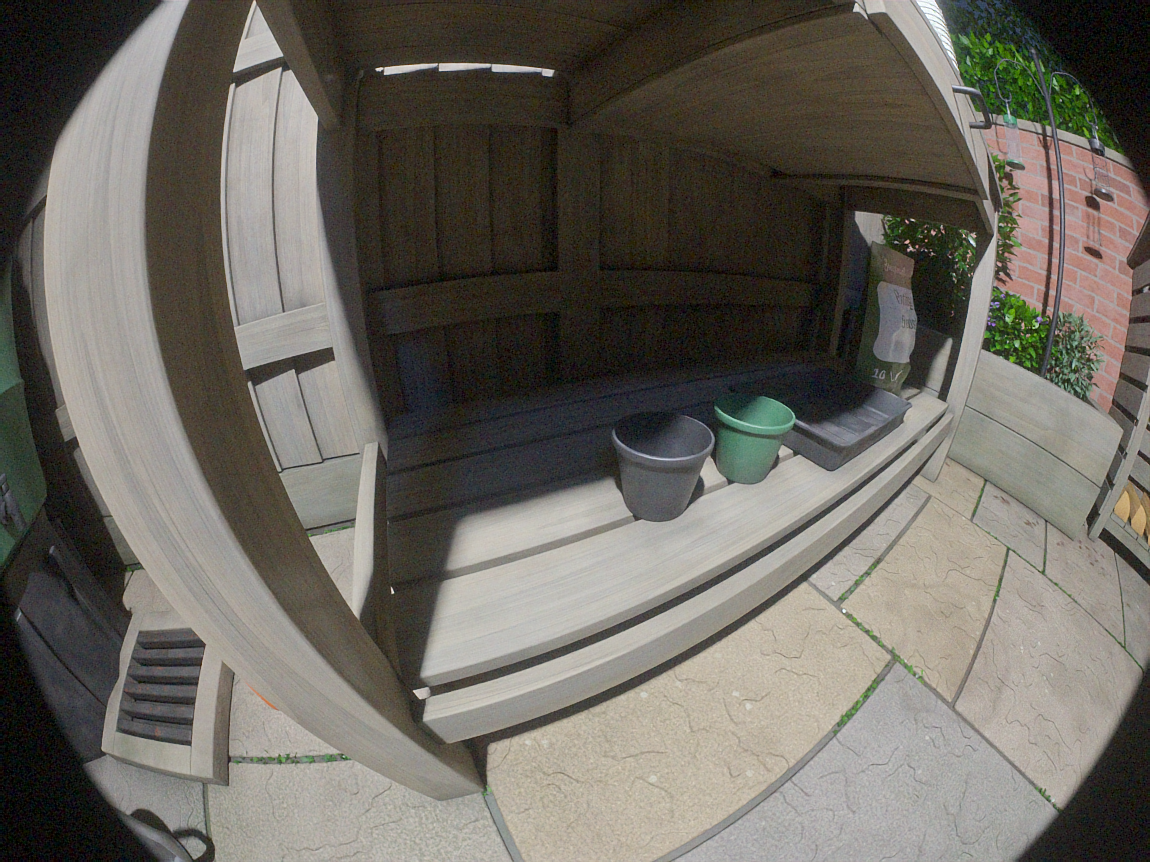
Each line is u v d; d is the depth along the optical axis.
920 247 1.176
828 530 0.375
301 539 0.140
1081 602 0.239
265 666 0.103
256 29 0.171
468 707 0.213
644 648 0.274
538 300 0.680
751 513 0.382
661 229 0.746
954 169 0.274
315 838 0.158
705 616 0.300
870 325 0.661
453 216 0.565
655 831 0.238
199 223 0.064
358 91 0.322
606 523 0.377
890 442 0.519
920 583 0.497
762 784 0.271
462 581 0.302
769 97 0.302
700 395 0.689
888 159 0.365
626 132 0.535
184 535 0.071
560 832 0.240
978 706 0.236
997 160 0.503
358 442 0.555
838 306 1.000
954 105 0.146
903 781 0.202
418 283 0.589
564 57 0.369
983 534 0.562
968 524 0.606
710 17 0.191
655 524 0.373
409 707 0.204
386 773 0.184
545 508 0.397
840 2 0.089
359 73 0.300
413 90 0.361
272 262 0.438
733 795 0.266
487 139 0.515
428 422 0.587
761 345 1.047
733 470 0.427
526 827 0.244
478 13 0.230
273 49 0.217
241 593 0.089
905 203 0.660
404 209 0.519
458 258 0.604
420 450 0.505
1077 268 0.418
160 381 0.055
